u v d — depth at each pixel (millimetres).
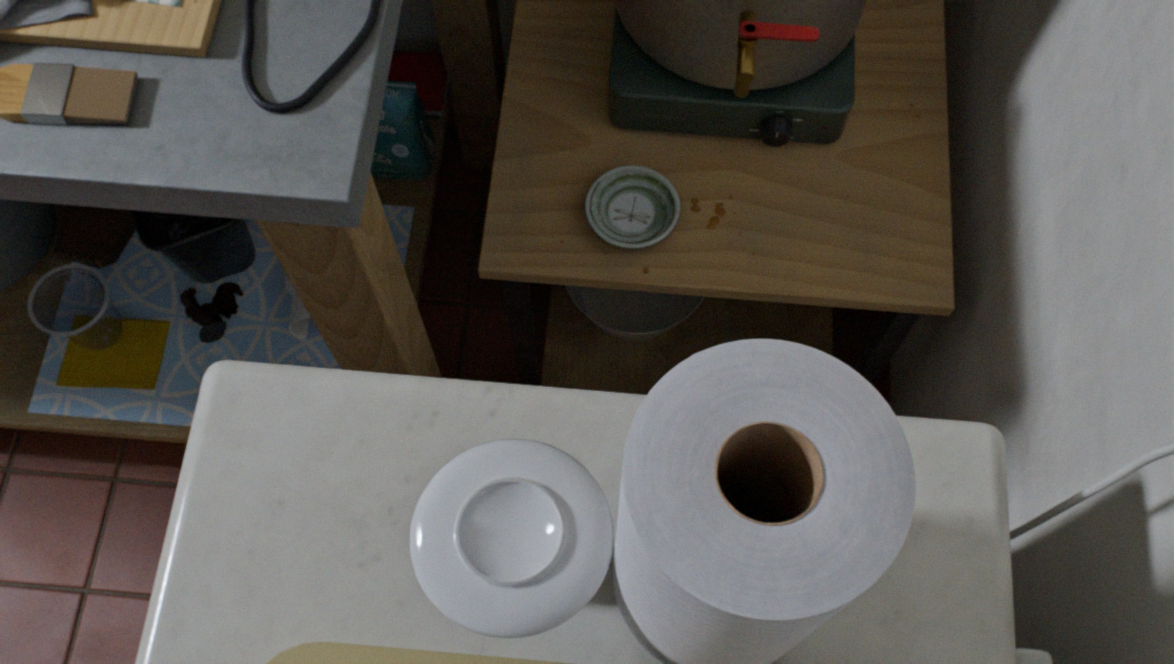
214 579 683
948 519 702
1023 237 1060
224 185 730
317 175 734
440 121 1575
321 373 737
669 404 485
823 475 473
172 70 764
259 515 698
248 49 764
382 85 793
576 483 633
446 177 1771
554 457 640
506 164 1179
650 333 1461
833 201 1166
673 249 1143
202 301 1463
